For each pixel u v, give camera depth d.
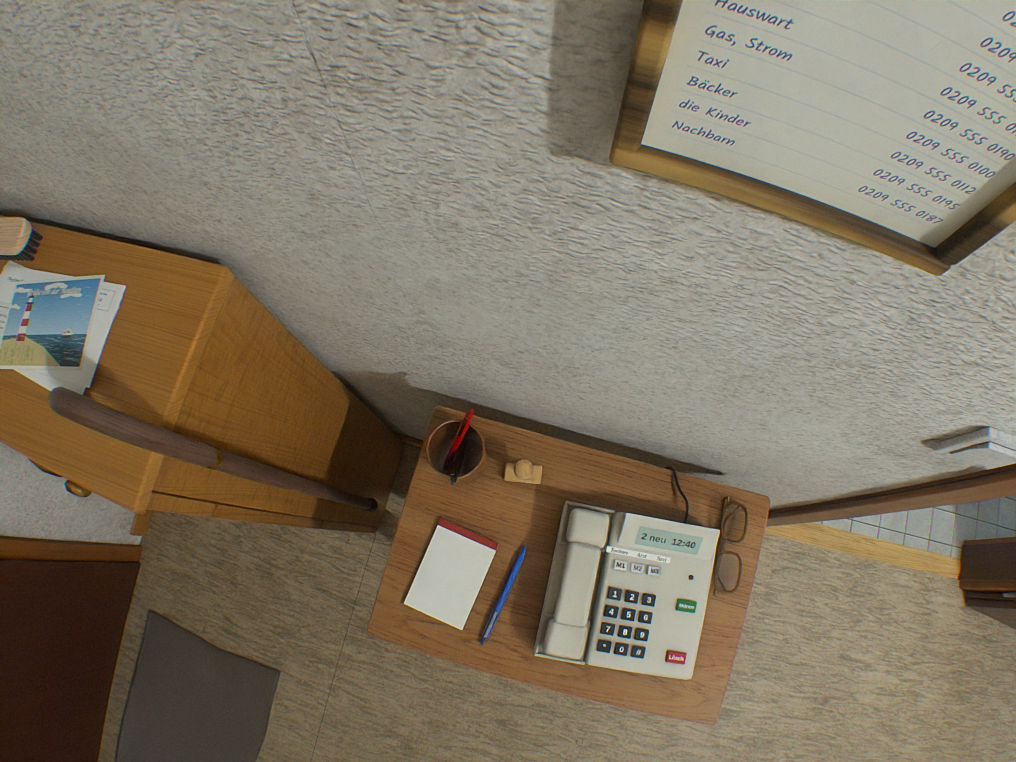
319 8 0.205
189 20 0.221
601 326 0.454
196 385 0.516
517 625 0.714
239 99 0.280
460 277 0.441
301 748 1.313
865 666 1.343
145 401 0.475
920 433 0.447
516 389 0.715
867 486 0.668
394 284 0.493
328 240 0.440
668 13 0.153
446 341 0.609
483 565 0.728
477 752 1.315
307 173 0.345
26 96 0.304
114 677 1.346
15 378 0.483
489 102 0.243
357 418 1.043
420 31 0.209
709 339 0.415
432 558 0.731
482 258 0.400
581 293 0.408
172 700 1.331
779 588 1.412
